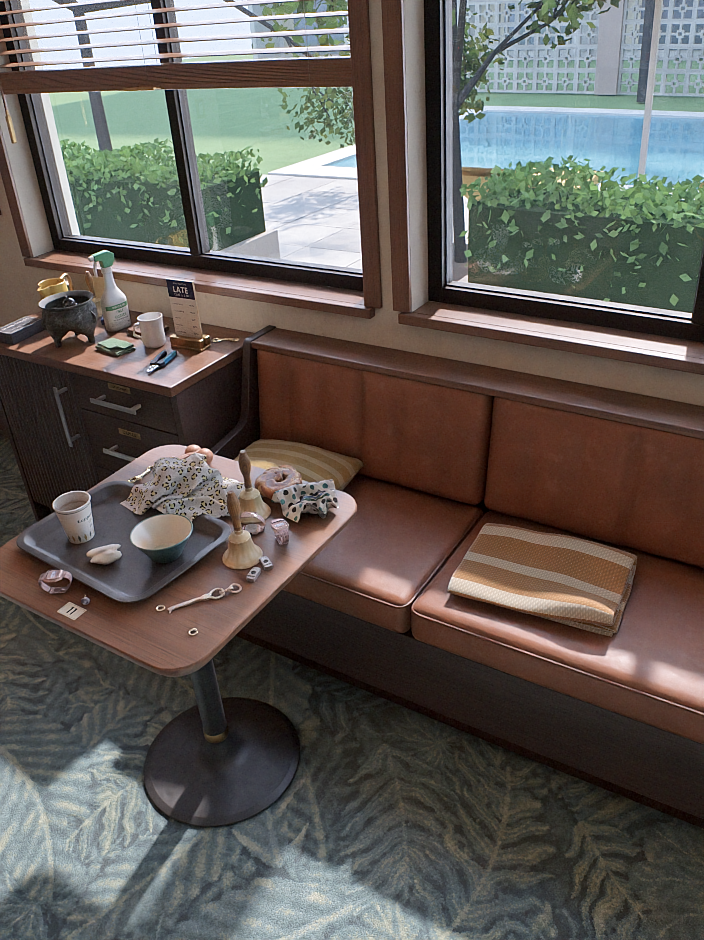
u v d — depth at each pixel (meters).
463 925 1.646
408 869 1.766
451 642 1.857
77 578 1.527
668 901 1.657
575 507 2.018
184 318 2.431
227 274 2.612
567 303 2.067
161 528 1.630
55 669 2.378
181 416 2.298
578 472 1.979
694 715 1.577
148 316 2.497
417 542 2.087
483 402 2.062
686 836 1.786
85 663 2.394
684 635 1.731
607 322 2.020
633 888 1.689
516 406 2.002
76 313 2.471
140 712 2.214
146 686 2.299
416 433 2.183
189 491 1.760
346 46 1.977
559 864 1.751
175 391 2.245
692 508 1.847
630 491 1.932
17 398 2.731
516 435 2.028
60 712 2.228
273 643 2.290
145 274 2.674
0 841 1.876
